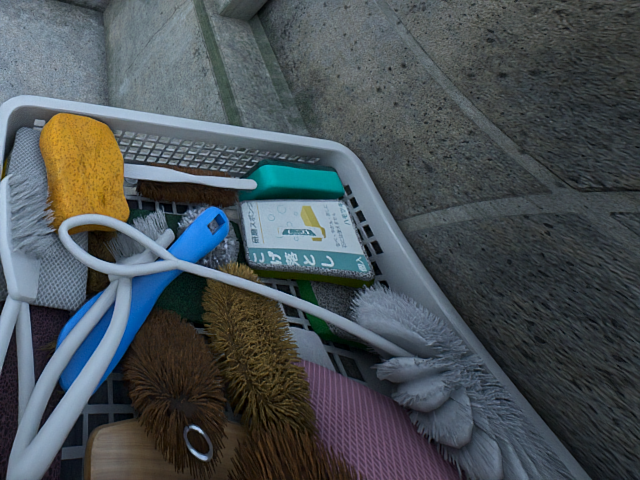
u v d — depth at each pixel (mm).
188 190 468
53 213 352
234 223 484
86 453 319
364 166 511
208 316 373
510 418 373
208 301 419
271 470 312
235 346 355
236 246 436
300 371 355
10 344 332
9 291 304
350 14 599
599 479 407
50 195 367
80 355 317
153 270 348
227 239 431
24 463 238
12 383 321
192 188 477
